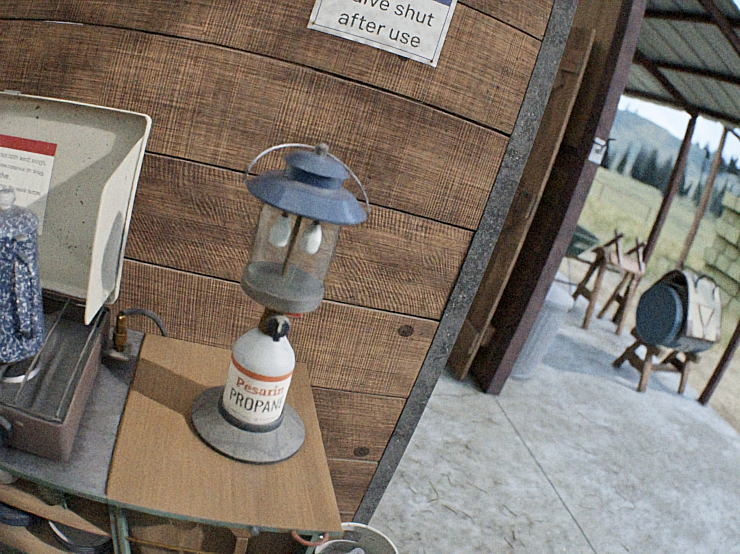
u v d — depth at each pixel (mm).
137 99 819
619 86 2235
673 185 4496
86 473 558
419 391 1231
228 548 791
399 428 1269
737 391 4323
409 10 862
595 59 2356
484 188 1049
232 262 993
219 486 647
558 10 914
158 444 675
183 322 1020
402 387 1215
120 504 547
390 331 1141
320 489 713
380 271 1076
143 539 745
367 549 1121
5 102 683
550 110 2471
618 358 3828
